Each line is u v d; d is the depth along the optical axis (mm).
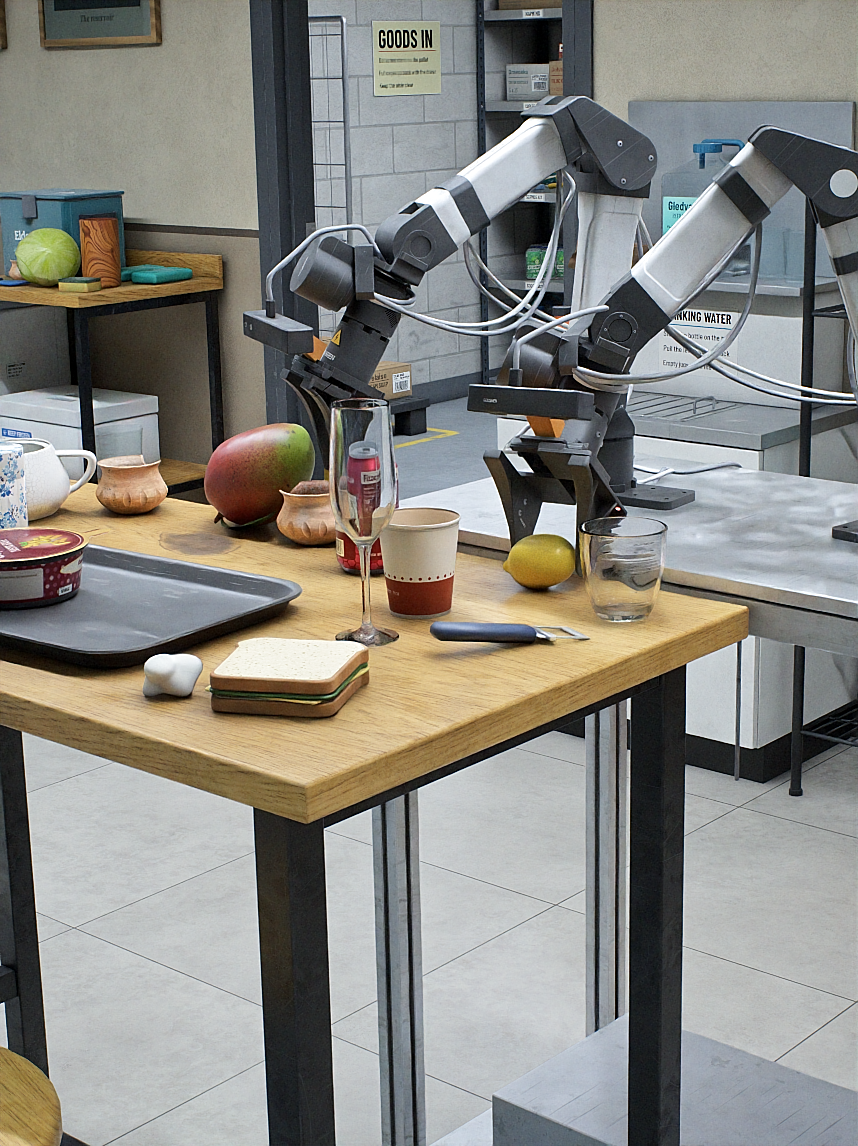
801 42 4060
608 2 4350
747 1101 2336
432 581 1831
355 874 3644
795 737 3951
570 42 4424
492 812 3930
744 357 4131
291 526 2112
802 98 4085
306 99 5150
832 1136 2255
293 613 1871
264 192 5156
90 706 1611
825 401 2094
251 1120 2800
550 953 3305
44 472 2255
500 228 8783
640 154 2116
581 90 4431
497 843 3774
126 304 5092
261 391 5334
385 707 1593
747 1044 2985
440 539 1820
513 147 2093
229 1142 2743
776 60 4106
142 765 1547
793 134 1850
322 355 2173
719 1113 2311
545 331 1895
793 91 4095
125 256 5418
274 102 5067
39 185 5779
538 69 8414
